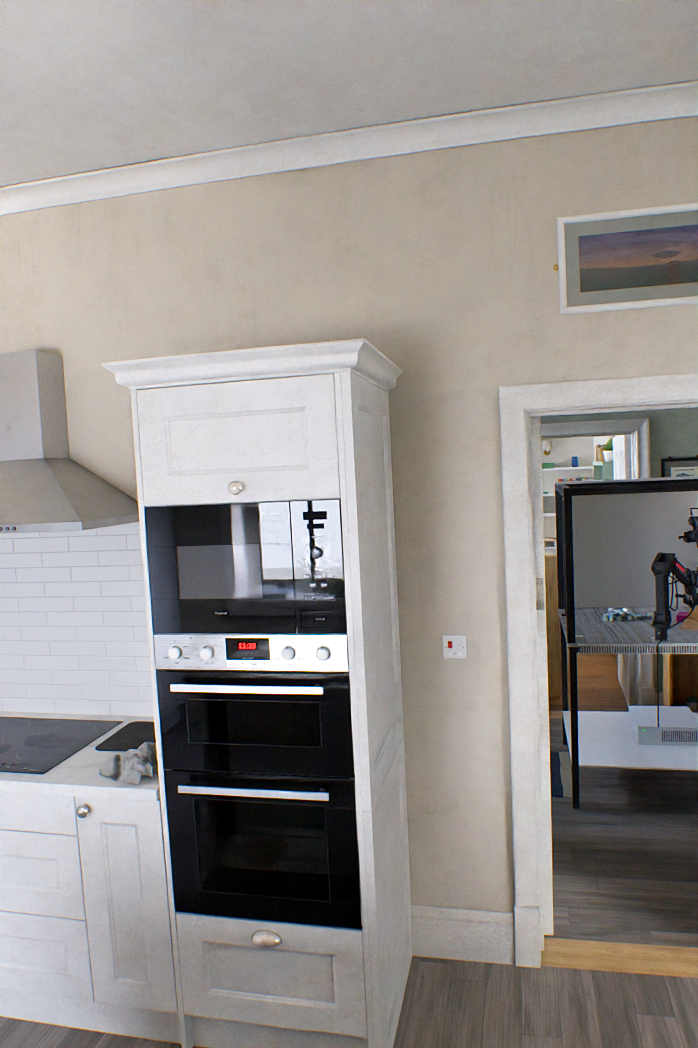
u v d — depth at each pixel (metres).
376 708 2.275
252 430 2.100
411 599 2.679
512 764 2.625
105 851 2.323
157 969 2.314
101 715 2.986
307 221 2.644
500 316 2.527
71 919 2.370
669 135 2.361
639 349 2.438
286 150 2.600
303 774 2.145
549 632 5.715
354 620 2.073
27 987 2.433
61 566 2.976
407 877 2.711
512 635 2.587
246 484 2.109
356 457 2.062
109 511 2.608
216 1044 2.349
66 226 2.852
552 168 2.448
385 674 2.445
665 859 3.345
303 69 2.111
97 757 2.525
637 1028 2.340
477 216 2.515
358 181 2.592
